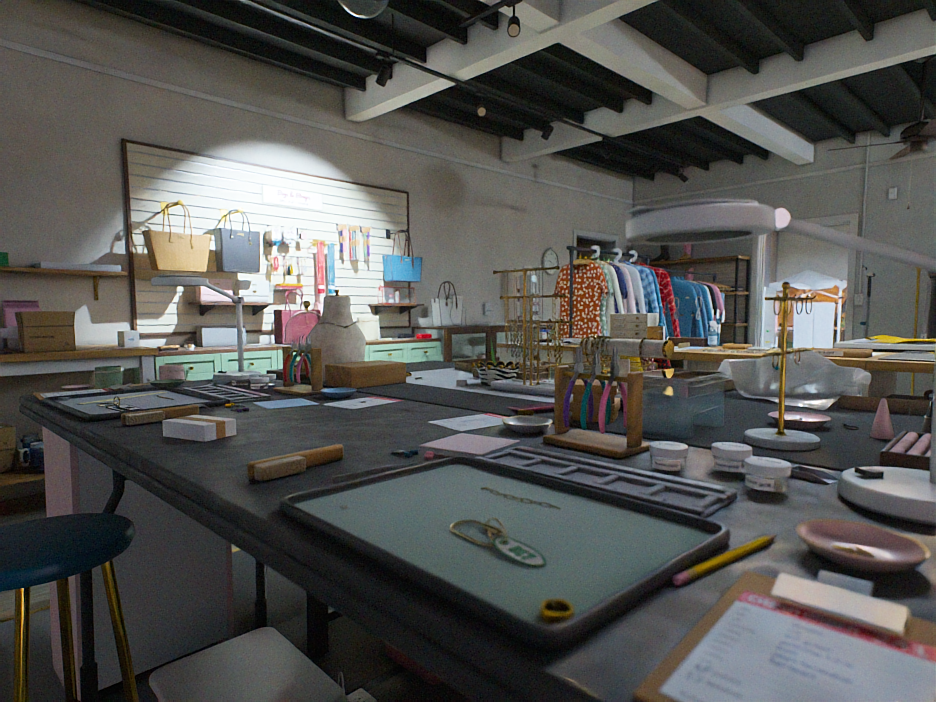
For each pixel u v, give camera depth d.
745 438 0.911
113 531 1.242
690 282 5.277
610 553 0.483
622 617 0.392
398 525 0.548
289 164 4.730
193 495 0.698
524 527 0.541
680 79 4.533
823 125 6.251
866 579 0.451
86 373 3.829
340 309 1.716
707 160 7.583
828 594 0.398
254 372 1.769
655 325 3.349
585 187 7.621
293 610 2.201
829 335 10.677
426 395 1.432
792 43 4.197
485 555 0.480
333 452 0.795
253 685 1.427
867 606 0.383
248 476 0.715
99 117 3.820
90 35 3.774
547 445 0.888
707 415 1.141
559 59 4.266
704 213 0.497
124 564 1.714
